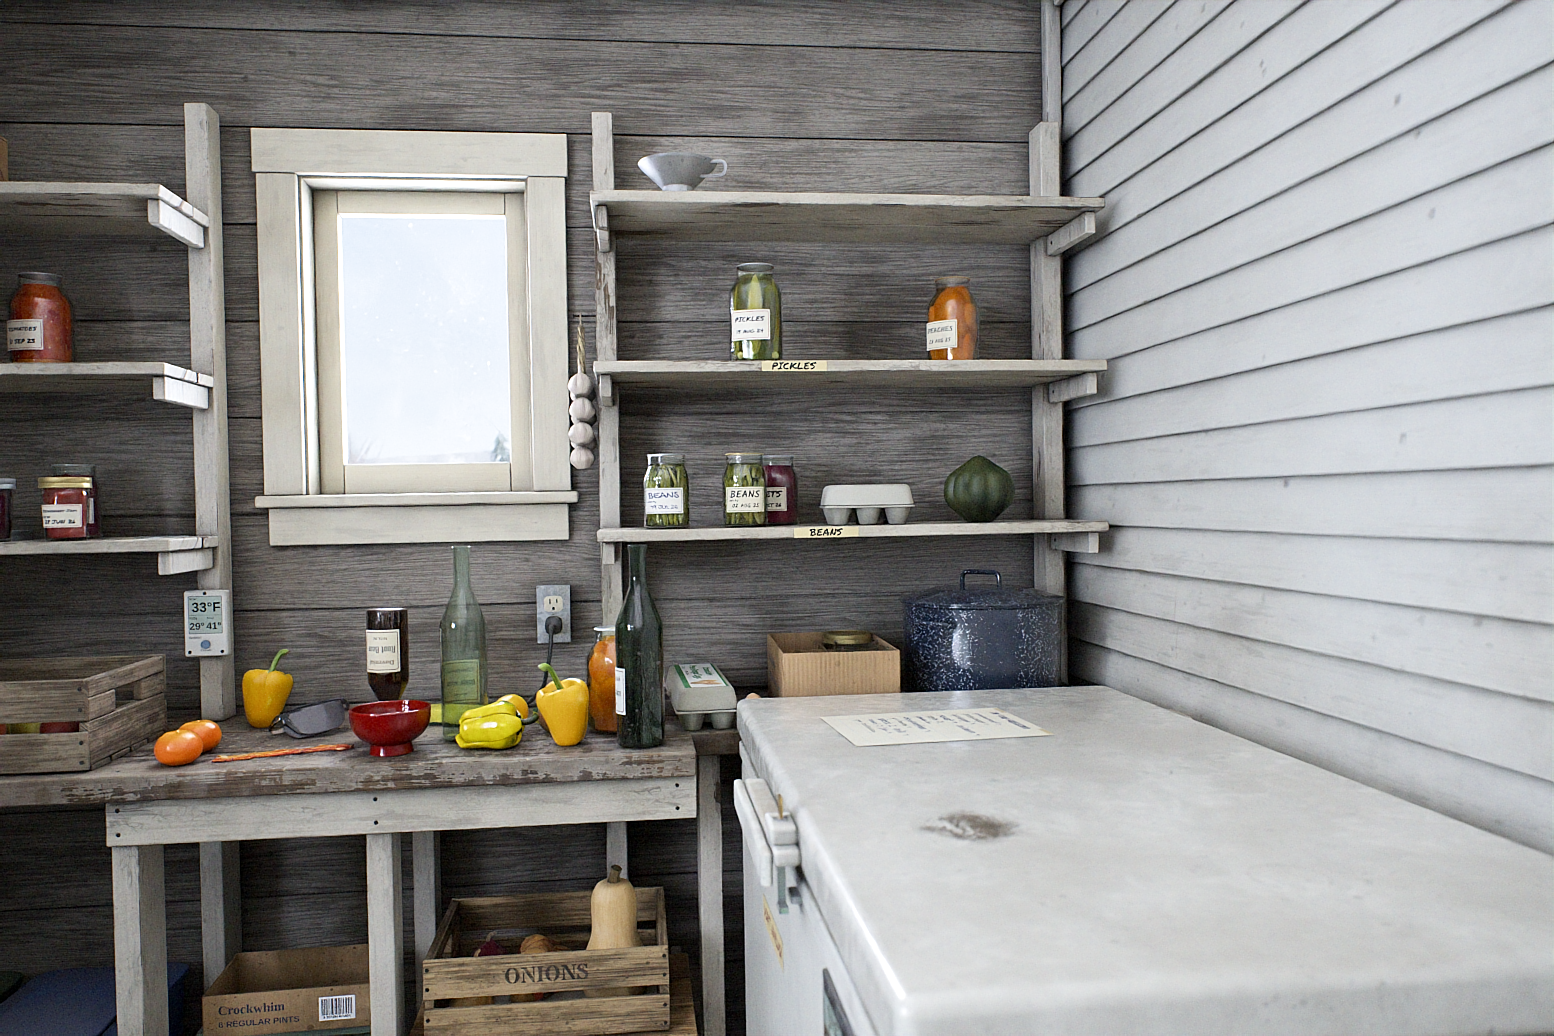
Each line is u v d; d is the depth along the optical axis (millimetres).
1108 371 2022
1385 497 1285
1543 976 745
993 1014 703
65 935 2046
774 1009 1399
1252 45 1545
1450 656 1184
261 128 2038
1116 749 1379
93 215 1874
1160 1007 715
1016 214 1968
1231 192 1596
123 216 1880
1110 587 2031
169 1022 1868
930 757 1354
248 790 1607
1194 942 780
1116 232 1986
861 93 2184
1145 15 1844
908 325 2203
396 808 1656
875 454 2201
